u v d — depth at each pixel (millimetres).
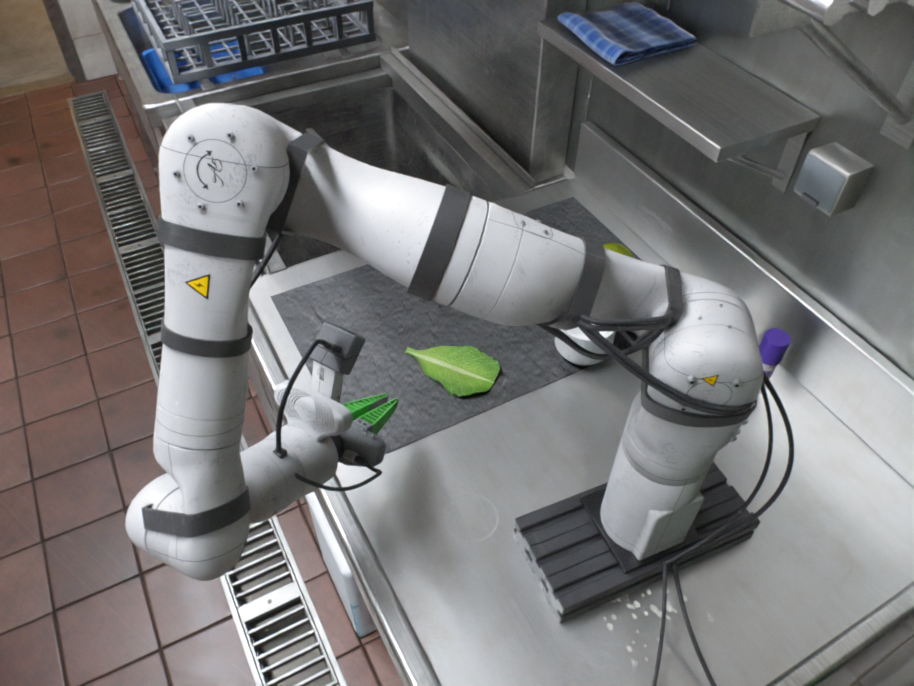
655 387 596
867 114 825
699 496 746
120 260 2491
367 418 837
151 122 1575
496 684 749
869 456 954
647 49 963
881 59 787
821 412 1004
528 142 1363
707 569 841
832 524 883
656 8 1065
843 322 960
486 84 1430
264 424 2026
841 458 951
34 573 1705
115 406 2055
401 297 1148
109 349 2206
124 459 1934
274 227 549
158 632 1616
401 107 1741
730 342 575
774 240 1019
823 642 783
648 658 770
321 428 728
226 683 1543
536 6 1187
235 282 529
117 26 1835
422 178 1779
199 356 546
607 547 815
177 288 526
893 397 902
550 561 803
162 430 572
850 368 948
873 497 910
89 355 2188
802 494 912
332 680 1574
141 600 1666
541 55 1227
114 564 1725
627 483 736
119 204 2714
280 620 1650
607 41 964
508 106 1383
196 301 528
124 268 2464
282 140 535
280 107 1657
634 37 997
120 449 1956
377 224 568
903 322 878
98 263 2481
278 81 1657
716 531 751
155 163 2831
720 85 927
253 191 505
